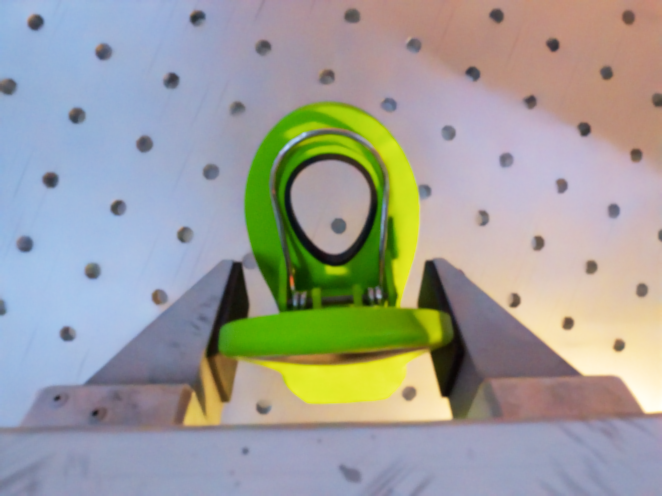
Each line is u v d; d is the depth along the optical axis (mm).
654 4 308
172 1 275
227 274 93
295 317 54
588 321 314
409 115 294
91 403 61
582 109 306
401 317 56
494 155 301
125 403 61
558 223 308
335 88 288
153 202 280
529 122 303
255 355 58
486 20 296
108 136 275
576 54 304
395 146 94
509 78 300
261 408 304
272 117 285
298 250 106
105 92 273
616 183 312
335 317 54
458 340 79
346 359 93
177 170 280
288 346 53
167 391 63
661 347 322
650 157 313
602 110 308
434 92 295
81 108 275
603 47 306
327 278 112
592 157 309
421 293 103
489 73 298
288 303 102
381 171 94
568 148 307
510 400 63
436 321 62
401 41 291
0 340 274
